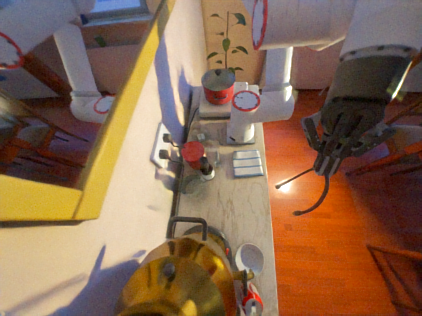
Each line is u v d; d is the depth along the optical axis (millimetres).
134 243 366
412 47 131
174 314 144
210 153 711
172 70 592
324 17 196
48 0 154
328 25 204
